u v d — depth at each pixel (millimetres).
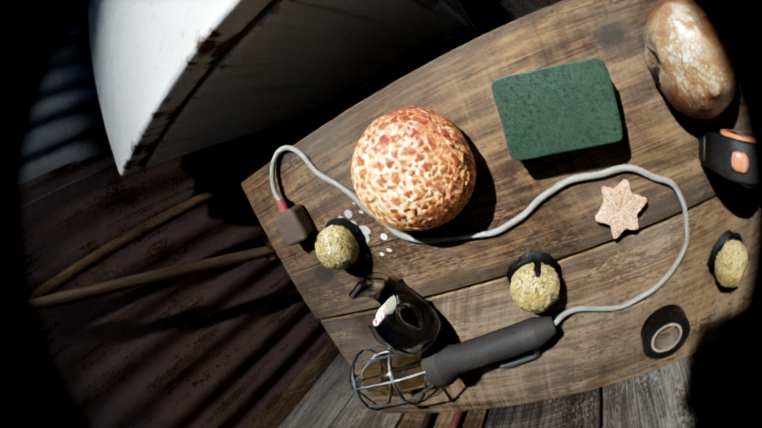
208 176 789
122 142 437
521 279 283
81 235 460
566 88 212
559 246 287
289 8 327
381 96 306
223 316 700
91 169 498
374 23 499
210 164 793
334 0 360
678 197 216
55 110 429
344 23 447
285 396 717
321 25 417
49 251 383
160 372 512
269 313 814
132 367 463
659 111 205
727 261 184
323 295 430
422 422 444
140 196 606
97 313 446
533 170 275
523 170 278
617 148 235
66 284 401
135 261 549
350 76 766
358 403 589
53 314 346
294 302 881
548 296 270
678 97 168
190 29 293
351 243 351
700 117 166
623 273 267
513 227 300
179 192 698
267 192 407
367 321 417
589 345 305
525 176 279
